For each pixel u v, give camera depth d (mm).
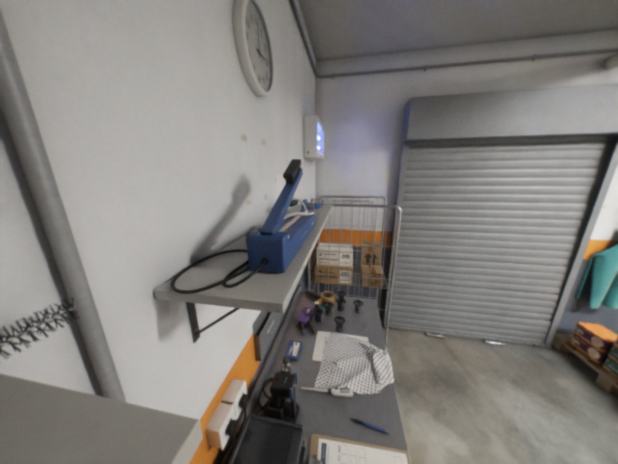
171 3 414
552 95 1629
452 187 2077
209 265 504
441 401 1736
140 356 382
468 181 2036
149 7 370
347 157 2209
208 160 543
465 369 2015
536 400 1739
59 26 259
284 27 1081
